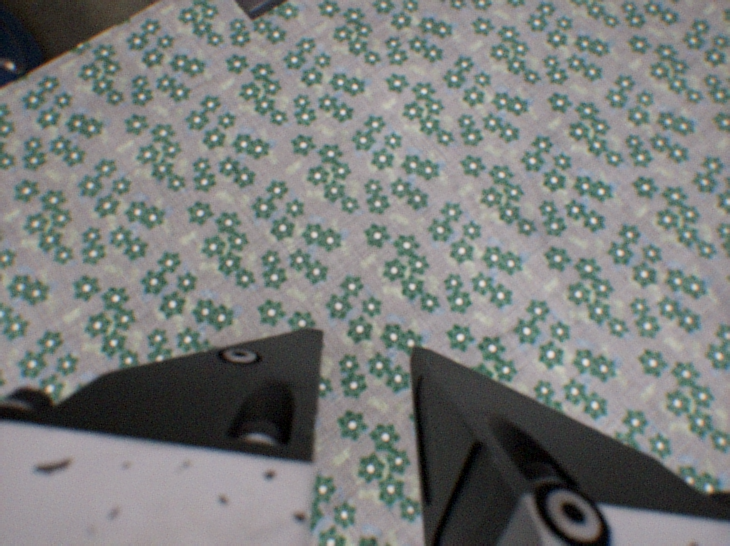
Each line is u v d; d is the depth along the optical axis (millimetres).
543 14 398
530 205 348
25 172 350
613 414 307
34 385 307
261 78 376
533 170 356
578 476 59
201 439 50
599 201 349
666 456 300
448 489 72
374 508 289
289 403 66
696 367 316
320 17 394
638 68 383
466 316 324
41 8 1269
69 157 354
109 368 311
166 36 386
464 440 69
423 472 88
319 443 299
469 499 65
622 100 375
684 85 379
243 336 318
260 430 54
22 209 342
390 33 390
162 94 371
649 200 350
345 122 366
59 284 326
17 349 314
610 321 324
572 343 319
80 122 363
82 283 327
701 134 367
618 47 389
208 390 63
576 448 68
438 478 78
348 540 284
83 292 325
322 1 398
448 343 318
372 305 325
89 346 315
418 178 353
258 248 336
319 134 362
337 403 306
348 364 314
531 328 322
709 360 317
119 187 348
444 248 338
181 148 357
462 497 68
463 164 357
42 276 328
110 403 54
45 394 53
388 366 314
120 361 312
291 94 372
